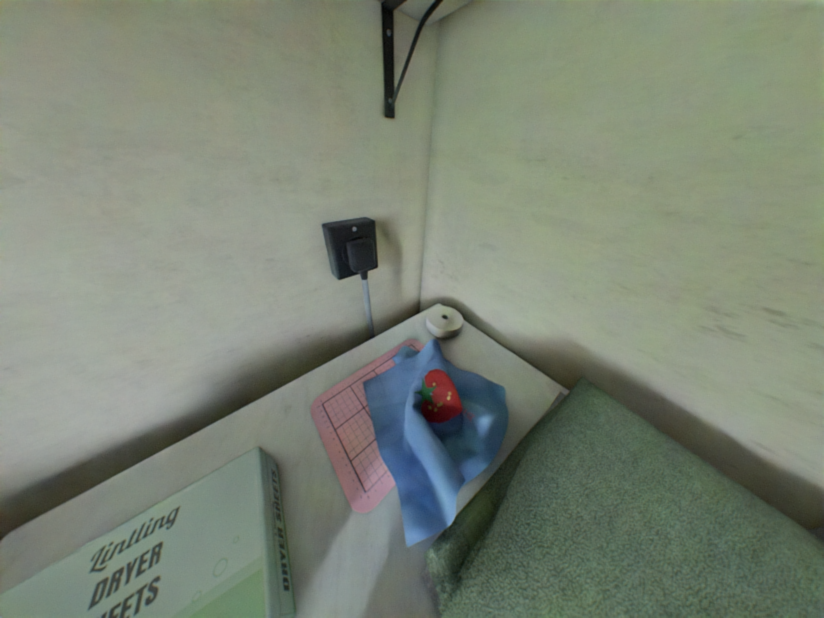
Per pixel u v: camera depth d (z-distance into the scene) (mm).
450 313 500
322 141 344
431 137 473
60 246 232
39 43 182
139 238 266
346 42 309
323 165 361
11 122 188
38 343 252
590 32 249
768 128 189
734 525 176
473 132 397
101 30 195
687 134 222
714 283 240
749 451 262
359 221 415
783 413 233
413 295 698
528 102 317
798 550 167
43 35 181
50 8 178
